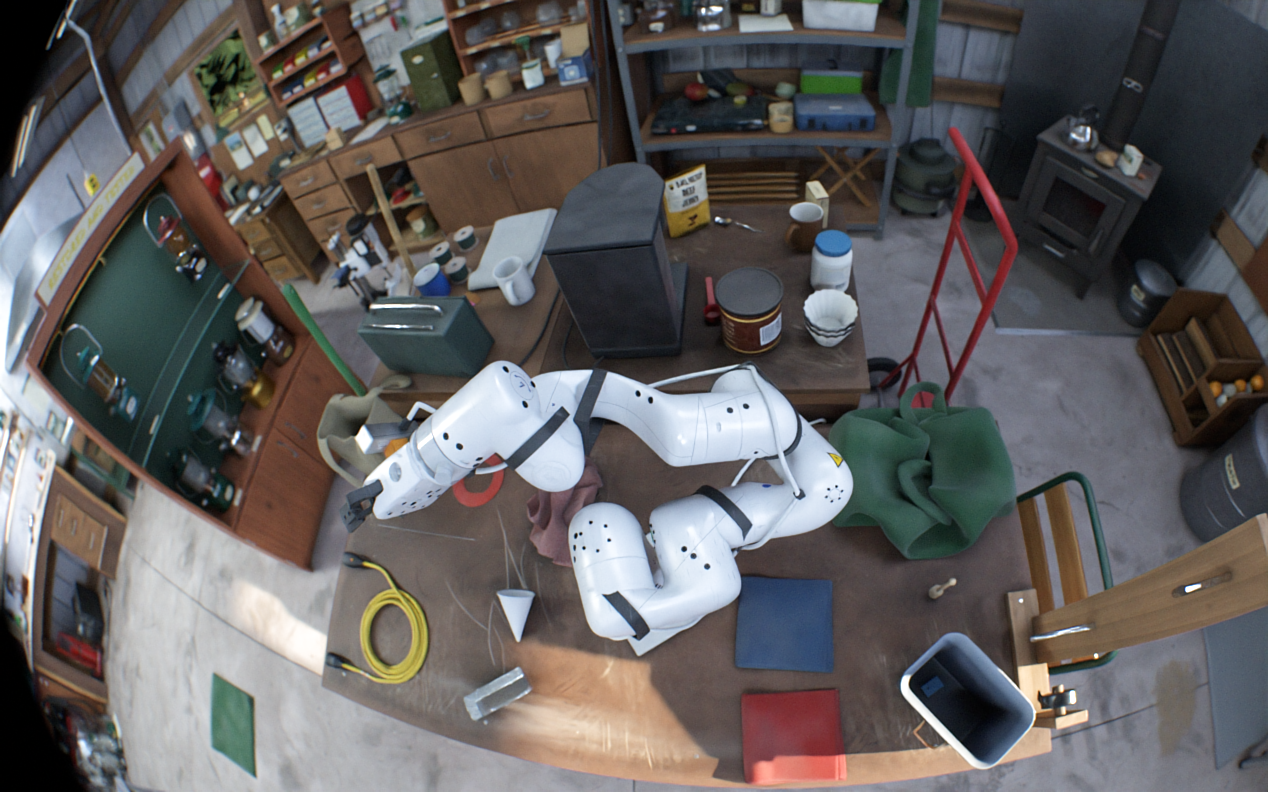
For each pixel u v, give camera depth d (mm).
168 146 585
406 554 827
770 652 761
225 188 1980
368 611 738
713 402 565
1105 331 2216
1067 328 2219
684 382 958
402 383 948
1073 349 2160
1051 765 1176
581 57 1754
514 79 1933
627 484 942
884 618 800
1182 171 1896
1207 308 1889
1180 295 1830
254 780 782
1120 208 1813
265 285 1288
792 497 640
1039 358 2126
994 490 805
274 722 1010
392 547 832
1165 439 1872
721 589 561
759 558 864
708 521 610
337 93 1790
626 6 1795
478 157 2069
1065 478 979
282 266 2285
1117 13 1677
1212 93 1519
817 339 987
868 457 886
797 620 795
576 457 481
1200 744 1099
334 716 1125
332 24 1410
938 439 928
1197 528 1577
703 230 1220
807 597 816
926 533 882
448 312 861
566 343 995
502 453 445
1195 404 1858
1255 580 304
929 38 1829
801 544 879
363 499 392
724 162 2775
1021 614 773
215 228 983
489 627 763
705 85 2079
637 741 670
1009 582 826
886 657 760
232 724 901
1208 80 1515
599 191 817
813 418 1047
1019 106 2259
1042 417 1948
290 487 1392
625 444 992
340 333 2251
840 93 2147
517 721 668
